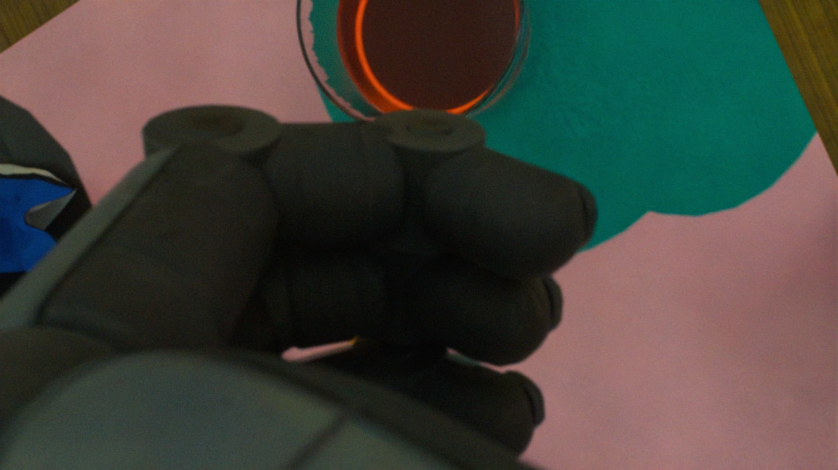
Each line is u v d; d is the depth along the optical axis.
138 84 0.351
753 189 0.291
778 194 0.289
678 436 0.313
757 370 0.301
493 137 0.313
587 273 0.312
